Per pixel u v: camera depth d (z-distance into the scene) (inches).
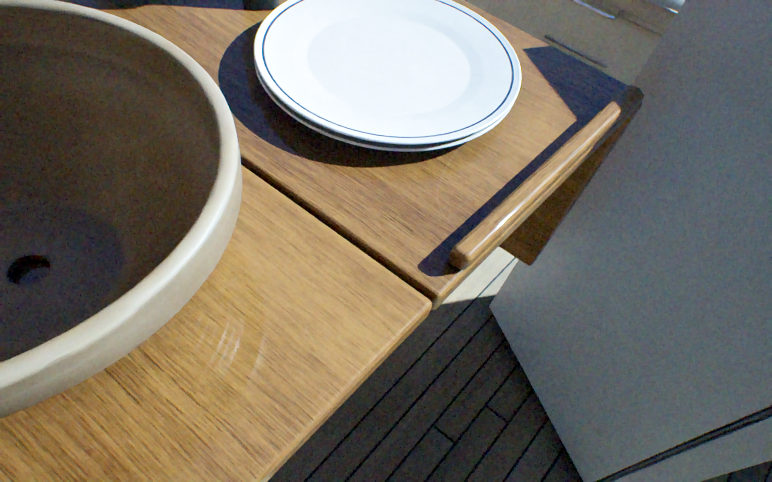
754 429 25.74
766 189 22.52
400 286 16.20
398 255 16.84
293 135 19.34
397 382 43.89
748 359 25.13
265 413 13.70
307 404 13.93
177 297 10.60
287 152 18.83
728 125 23.43
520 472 41.04
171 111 14.40
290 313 15.32
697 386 28.28
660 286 29.01
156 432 13.21
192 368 14.16
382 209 17.85
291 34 21.29
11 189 15.88
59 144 15.84
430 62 21.62
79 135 15.74
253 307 15.31
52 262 15.10
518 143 20.48
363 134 18.33
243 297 15.45
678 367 29.18
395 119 19.31
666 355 29.78
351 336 15.11
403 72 21.06
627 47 53.73
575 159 19.37
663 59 25.73
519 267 41.89
